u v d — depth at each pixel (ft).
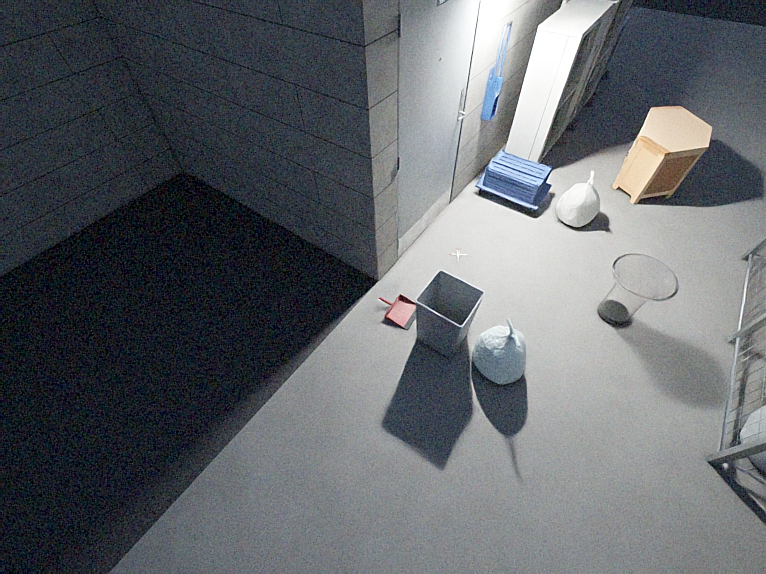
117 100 11.076
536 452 7.425
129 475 7.336
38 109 9.733
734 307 9.468
